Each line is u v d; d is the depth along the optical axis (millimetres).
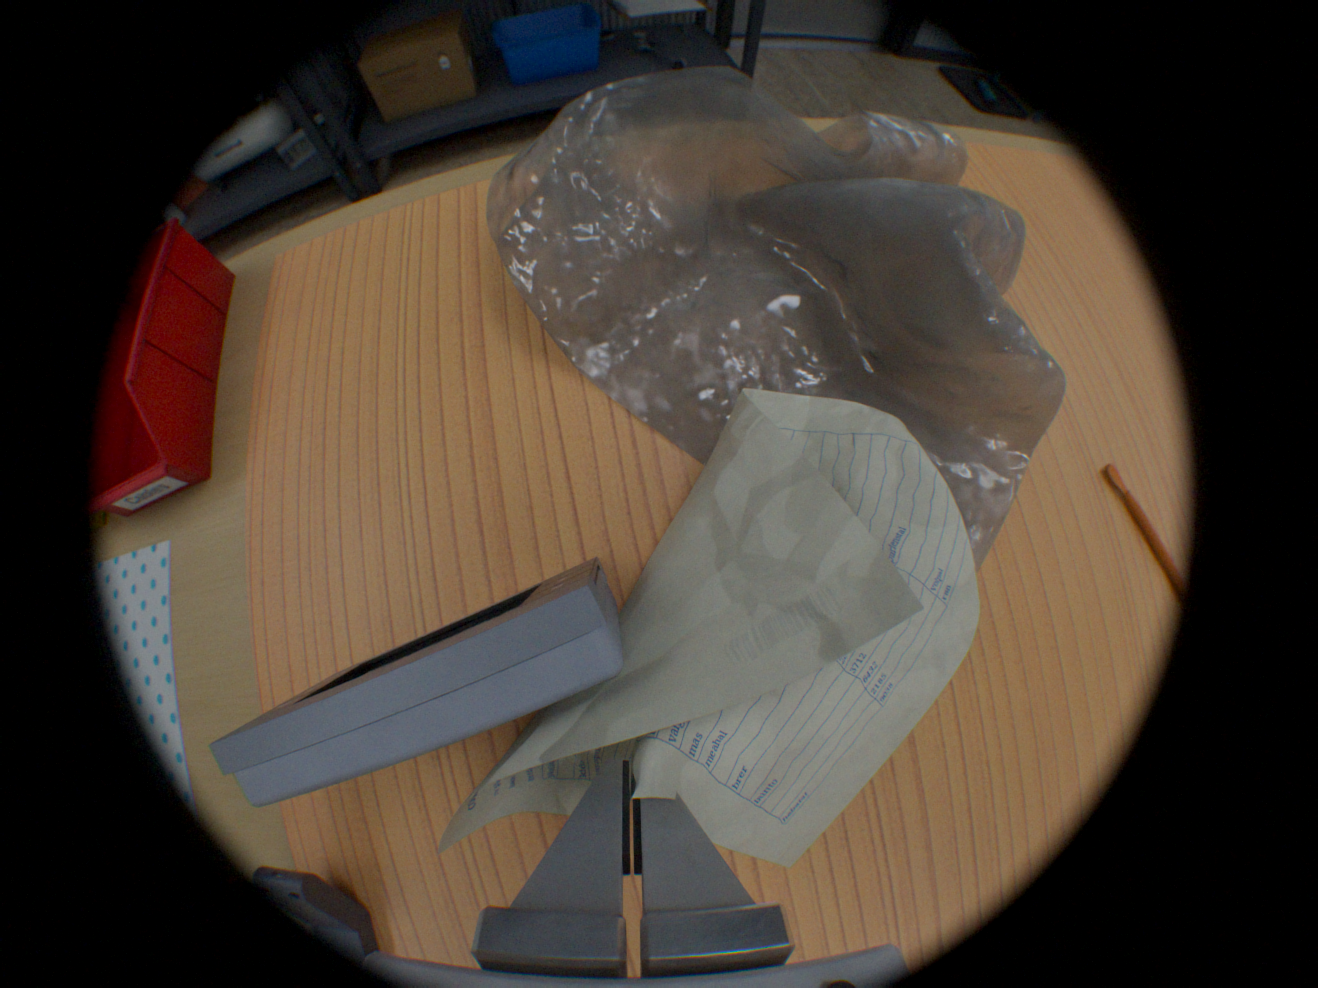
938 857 176
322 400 247
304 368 254
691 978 53
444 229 279
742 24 1502
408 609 215
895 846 179
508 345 252
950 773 188
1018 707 194
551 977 53
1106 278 272
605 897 78
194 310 237
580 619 120
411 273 270
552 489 230
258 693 202
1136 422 237
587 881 82
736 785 128
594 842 93
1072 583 210
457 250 273
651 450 234
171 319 214
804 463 150
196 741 194
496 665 117
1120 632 201
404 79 1056
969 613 170
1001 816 179
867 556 122
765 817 136
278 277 277
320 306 266
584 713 137
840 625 115
